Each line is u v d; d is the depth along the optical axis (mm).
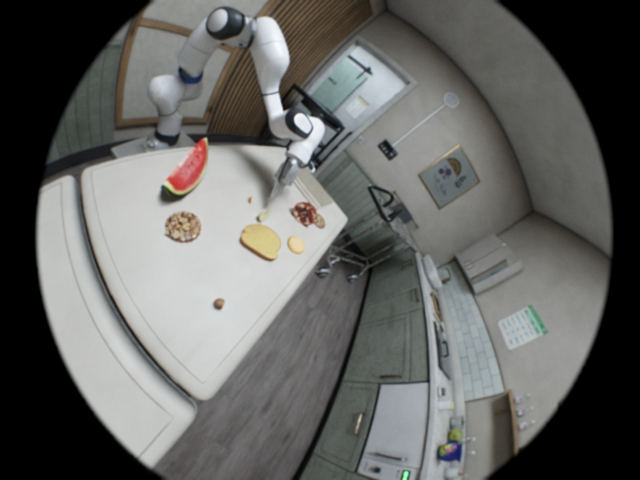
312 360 1032
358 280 2084
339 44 1122
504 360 517
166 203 296
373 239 2194
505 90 526
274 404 659
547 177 583
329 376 1030
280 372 826
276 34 219
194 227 326
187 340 211
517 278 845
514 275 893
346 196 2080
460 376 702
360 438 470
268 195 615
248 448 374
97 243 130
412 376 668
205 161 391
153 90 207
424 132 1362
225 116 1236
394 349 943
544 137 418
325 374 1021
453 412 505
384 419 518
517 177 1008
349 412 678
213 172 459
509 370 431
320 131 492
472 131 1102
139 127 579
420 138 1412
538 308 506
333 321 1405
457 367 783
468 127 1105
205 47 207
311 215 645
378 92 2200
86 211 115
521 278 804
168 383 146
